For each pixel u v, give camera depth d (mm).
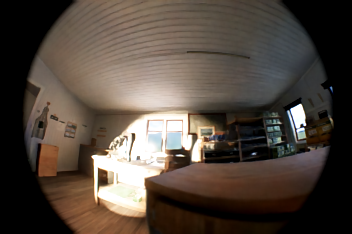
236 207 118
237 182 209
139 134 2469
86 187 1150
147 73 1560
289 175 134
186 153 1069
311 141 738
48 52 667
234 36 905
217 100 2161
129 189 1255
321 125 569
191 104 2350
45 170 724
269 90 1647
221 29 861
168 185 232
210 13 707
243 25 741
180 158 1053
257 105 2200
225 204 132
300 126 1228
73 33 652
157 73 1575
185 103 2323
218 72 1491
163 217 187
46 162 800
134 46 1102
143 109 2604
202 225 131
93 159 1850
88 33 757
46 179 634
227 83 1678
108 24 742
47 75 954
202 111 2542
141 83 1766
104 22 701
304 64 800
